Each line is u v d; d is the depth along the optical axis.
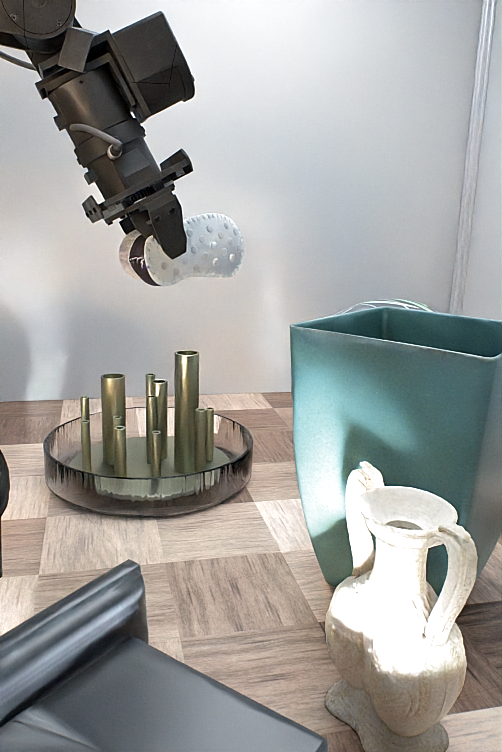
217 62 1.227
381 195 1.363
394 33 1.286
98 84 0.550
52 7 0.523
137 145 0.571
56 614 0.262
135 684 0.255
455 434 0.547
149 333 1.325
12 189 1.202
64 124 0.563
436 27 1.302
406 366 0.561
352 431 0.611
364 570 0.526
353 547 0.530
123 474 0.891
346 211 1.354
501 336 0.699
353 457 0.618
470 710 0.536
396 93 1.317
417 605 0.468
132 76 0.551
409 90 1.321
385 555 0.473
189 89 0.575
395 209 1.377
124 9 1.170
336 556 0.674
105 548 0.766
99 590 0.279
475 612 0.667
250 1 1.213
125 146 0.564
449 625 0.448
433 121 1.348
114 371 1.329
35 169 1.202
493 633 0.635
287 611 0.658
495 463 0.589
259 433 1.163
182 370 0.906
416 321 0.757
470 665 0.589
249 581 0.708
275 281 1.357
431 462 0.568
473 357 0.523
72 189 1.225
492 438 0.562
